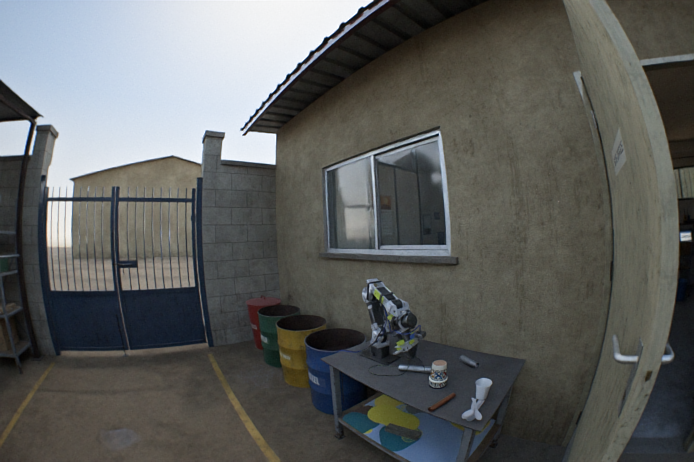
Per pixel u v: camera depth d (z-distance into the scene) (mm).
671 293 156
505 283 1173
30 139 1075
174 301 2390
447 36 1361
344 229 2616
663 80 777
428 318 1548
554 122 936
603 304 735
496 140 1205
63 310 1414
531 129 1041
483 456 881
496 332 1184
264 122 3077
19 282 952
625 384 231
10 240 944
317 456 1067
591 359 730
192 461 823
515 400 1015
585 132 810
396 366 1168
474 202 1328
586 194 837
